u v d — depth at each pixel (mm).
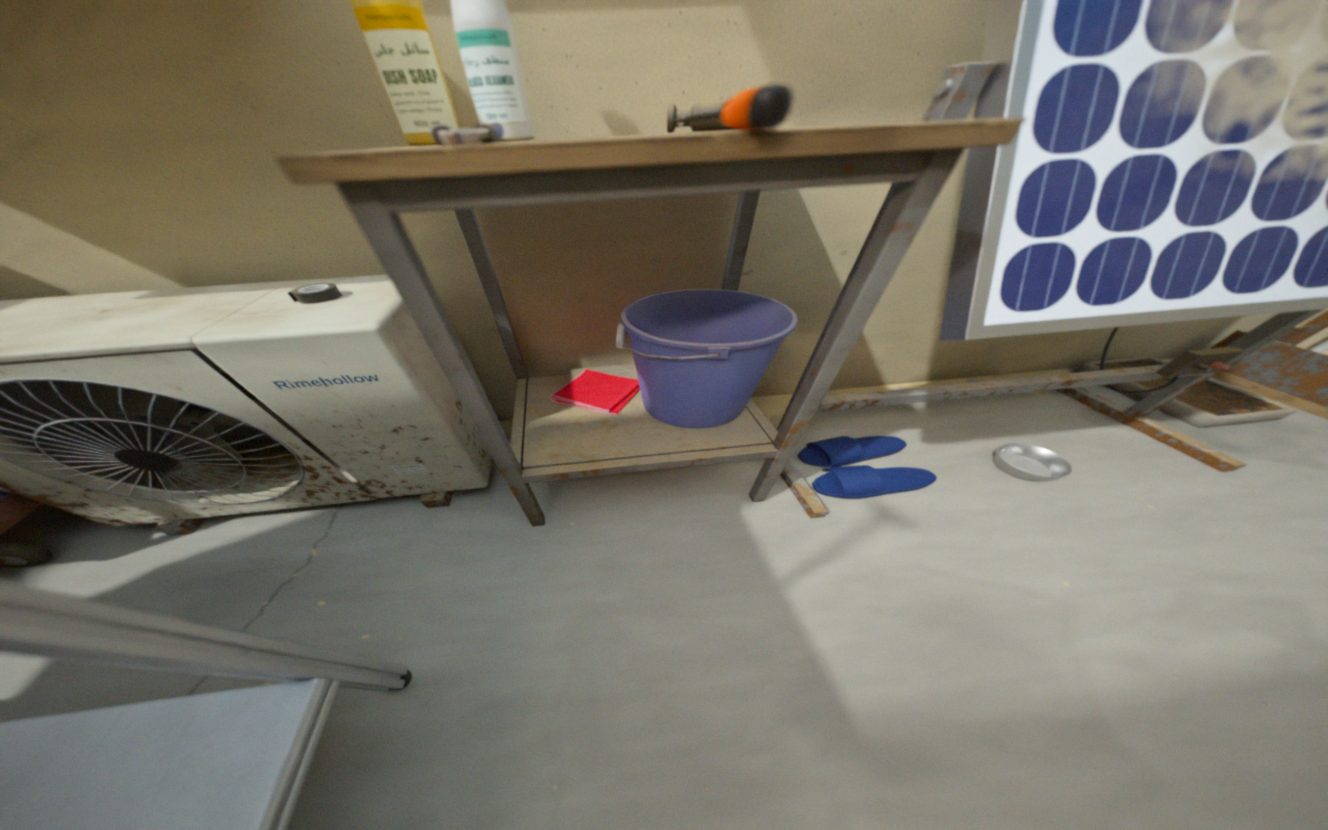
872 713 530
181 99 516
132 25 461
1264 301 468
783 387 1137
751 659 590
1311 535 720
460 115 561
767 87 247
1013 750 494
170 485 871
